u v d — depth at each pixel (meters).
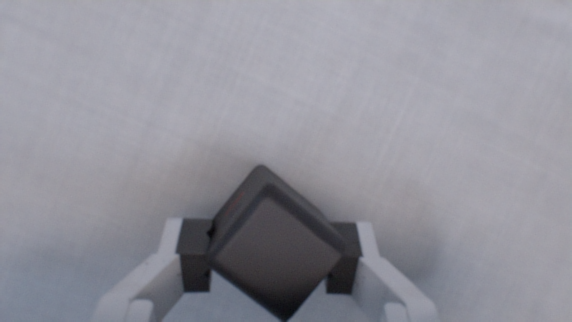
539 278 0.194
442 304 0.190
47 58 0.163
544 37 0.183
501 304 0.193
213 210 0.176
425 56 0.178
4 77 0.162
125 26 0.165
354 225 0.148
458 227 0.188
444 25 0.178
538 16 0.182
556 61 0.185
